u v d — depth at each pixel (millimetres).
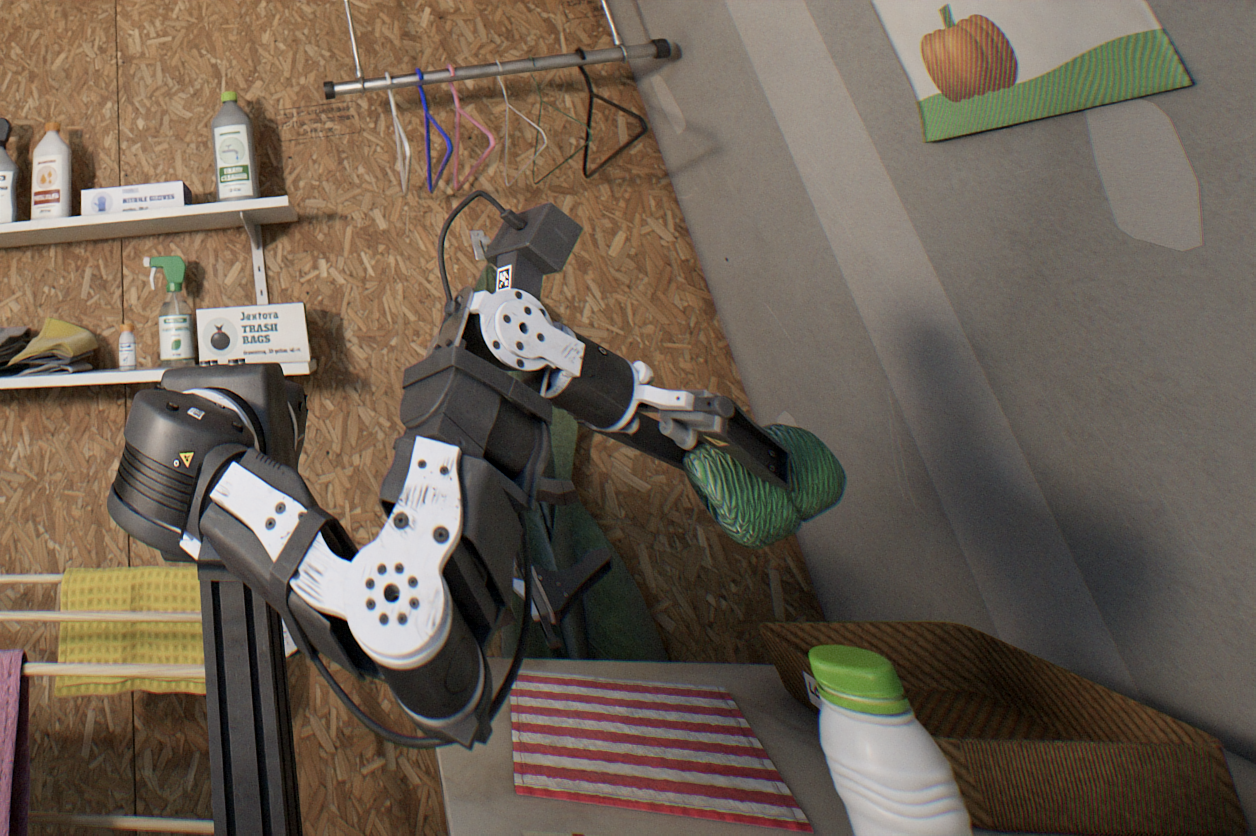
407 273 1557
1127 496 673
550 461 1321
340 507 1417
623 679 800
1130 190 629
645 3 1496
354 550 488
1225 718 620
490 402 490
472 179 1602
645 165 1531
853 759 398
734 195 1270
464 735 395
